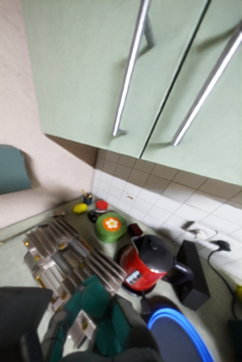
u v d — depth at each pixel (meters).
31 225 0.477
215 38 0.094
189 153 0.136
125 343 0.057
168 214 0.519
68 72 0.197
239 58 0.091
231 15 0.086
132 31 0.124
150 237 0.340
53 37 0.187
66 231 0.281
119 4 0.122
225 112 0.106
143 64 0.130
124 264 0.335
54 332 0.077
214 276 0.422
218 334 0.283
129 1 0.116
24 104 0.300
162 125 0.142
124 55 0.137
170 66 0.117
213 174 0.130
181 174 0.419
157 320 0.284
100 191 0.769
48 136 0.393
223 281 0.411
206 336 0.275
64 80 0.209
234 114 0.104
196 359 0.240
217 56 0.097
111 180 0.660
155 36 0.115
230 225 0.388
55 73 0.216
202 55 0.102
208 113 0.113
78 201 0.711
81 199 0.739
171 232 0.547
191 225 0.449
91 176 0.750
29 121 0.328
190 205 0.443
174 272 0.407
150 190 0.527
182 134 0.106
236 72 0.094
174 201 0.477
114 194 0.693
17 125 0.312
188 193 0.430
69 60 0.186
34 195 0.483
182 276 0.294
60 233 0.273
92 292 0.087
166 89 0.126
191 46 0.103
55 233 0.268
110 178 0.659
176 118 0.131
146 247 0.303
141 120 0.155
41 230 0.270
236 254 0.412
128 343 0.056
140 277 0.283
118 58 0.142
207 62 0.101
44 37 0.198
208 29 0.094
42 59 0.222
